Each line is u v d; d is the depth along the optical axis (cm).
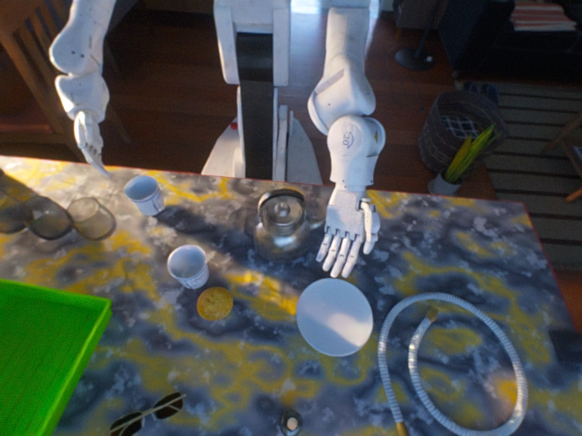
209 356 61.9
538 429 57.3
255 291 69.6
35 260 71.9
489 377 61.7
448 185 165.7
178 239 76.2
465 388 60.4
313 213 82.0
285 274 72.1
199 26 274.1
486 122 183.6
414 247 77.4
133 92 219.5
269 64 89.7
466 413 58.1
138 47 251.7
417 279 72.6
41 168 87.2
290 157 137.9
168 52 249.4
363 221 56.7
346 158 51.7
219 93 222.6
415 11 251.1
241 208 82.1
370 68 247.3
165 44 255.8
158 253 73.9
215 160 135.2
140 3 261.8
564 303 70.8
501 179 185.3
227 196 84.1
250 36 88.1
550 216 171.3
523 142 204.1
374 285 71.4
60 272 70.5
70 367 59.8
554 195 179.9
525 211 84.9
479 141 140.1
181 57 246.3
